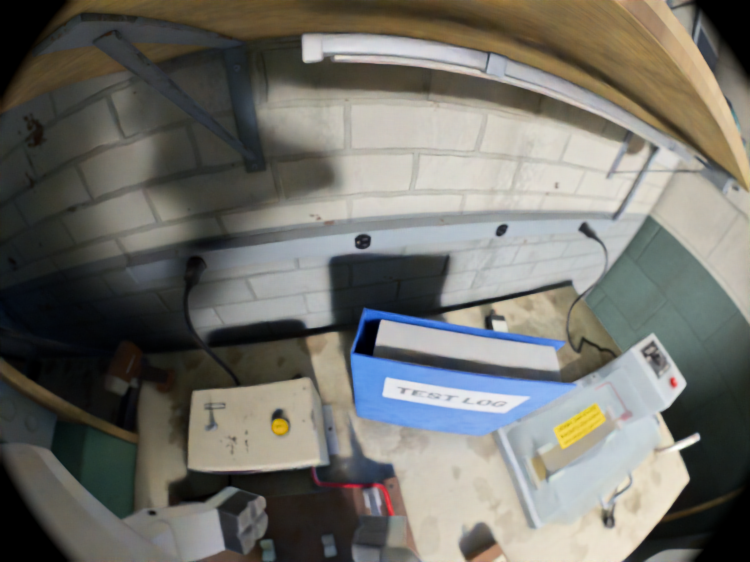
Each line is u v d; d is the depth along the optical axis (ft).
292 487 1.178
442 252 1.741
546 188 1.503
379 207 1.356
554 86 0.461
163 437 1.227
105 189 0.808
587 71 0.484
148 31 0.194
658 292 2.055
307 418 1.140
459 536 1.009
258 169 1.023
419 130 1.079
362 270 1.686
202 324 1.691
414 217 1.461
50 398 0.579
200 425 1.030
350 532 0.991
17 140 0.367
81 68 0.205
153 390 1.440
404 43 0.368
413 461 1.338
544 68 0.767
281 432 1.051
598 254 2.380
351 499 1.124
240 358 1.739
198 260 1.152
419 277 1.883
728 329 1.161
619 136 1.250
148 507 0.871
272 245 1.246
